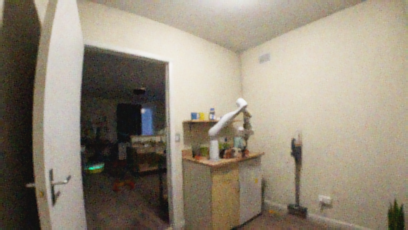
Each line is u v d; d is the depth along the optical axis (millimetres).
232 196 1699
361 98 1478
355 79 1519
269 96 2370
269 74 2368
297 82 2039
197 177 1709
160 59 1862
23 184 673
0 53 465
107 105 6262
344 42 1585
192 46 2180
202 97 2230
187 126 2048
